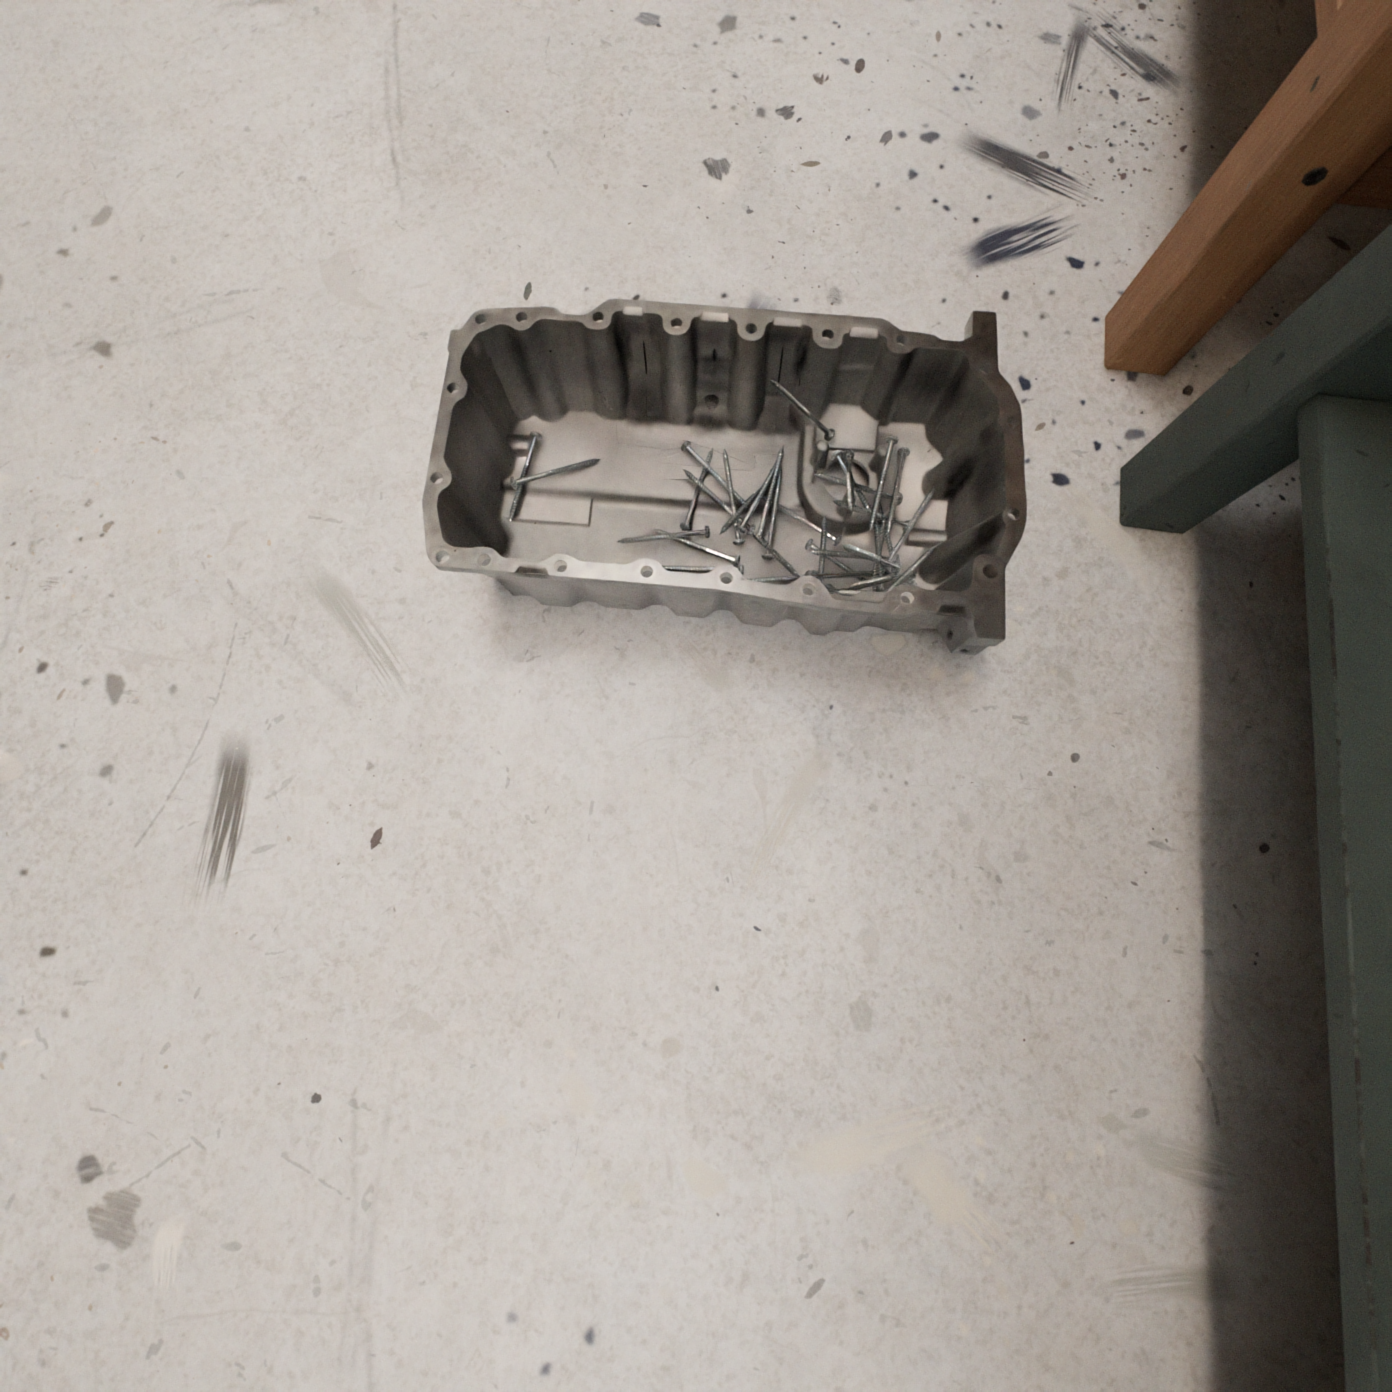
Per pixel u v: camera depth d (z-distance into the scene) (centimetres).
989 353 54.0
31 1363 50.3
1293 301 69.0
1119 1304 51.0
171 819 58.4
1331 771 39.8
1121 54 75.6
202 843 58.0
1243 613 62.2
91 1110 53.7
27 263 69.9
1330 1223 52.1
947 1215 52.2
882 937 56.4
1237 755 59.5
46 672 61.0
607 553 62.8
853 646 61.5
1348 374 42.7
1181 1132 53.4
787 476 63.7
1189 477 55.1
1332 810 39.4
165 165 72.4
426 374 67.2
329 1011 55.2
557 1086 54.1
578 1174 52.8
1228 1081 54.2
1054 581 62.8
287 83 74.7
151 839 58.0
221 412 66.4
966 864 57.6
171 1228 52.1
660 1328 50.7
